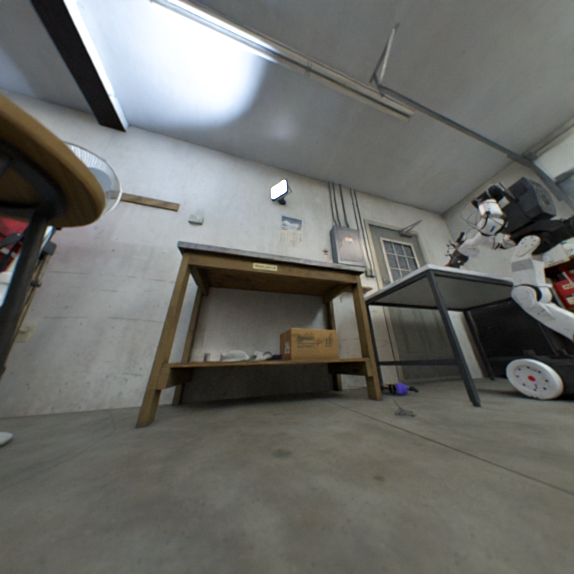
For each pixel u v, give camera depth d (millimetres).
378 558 221
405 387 1257
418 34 1552
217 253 1147
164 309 1452
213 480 385
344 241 2207
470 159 2543
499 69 1757
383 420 737
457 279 1372
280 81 1783
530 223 1270
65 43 1450
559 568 204
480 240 1306
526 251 1231
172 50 1588
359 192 2950
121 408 1149
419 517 277
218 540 251
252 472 409
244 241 1926
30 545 254
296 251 2086
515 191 1306
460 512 283
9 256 1071
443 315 1078
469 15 1475
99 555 237
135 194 1759
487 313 2204
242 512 298
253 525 273
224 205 2030
